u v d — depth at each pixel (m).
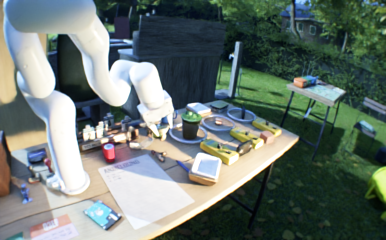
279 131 1.072
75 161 0.561
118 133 0.871
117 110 2.950
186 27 2.497
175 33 2.429
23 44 0.326
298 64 5.665
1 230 0.368
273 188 1.727
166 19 2.270
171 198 0.627
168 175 0.727
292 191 1.717
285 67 5.834
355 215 1.308
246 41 6.900
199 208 0.605
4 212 0.410
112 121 0.911
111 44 4.195
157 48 2.352
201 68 2.966
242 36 6.633
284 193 1.695
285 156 2.261
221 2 23.097
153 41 2.281
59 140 0.498
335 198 1.571
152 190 0.649
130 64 0.581
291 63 5.740
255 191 1.719
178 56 2.620
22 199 0.468
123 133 0.876
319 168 2.039
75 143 0.557
